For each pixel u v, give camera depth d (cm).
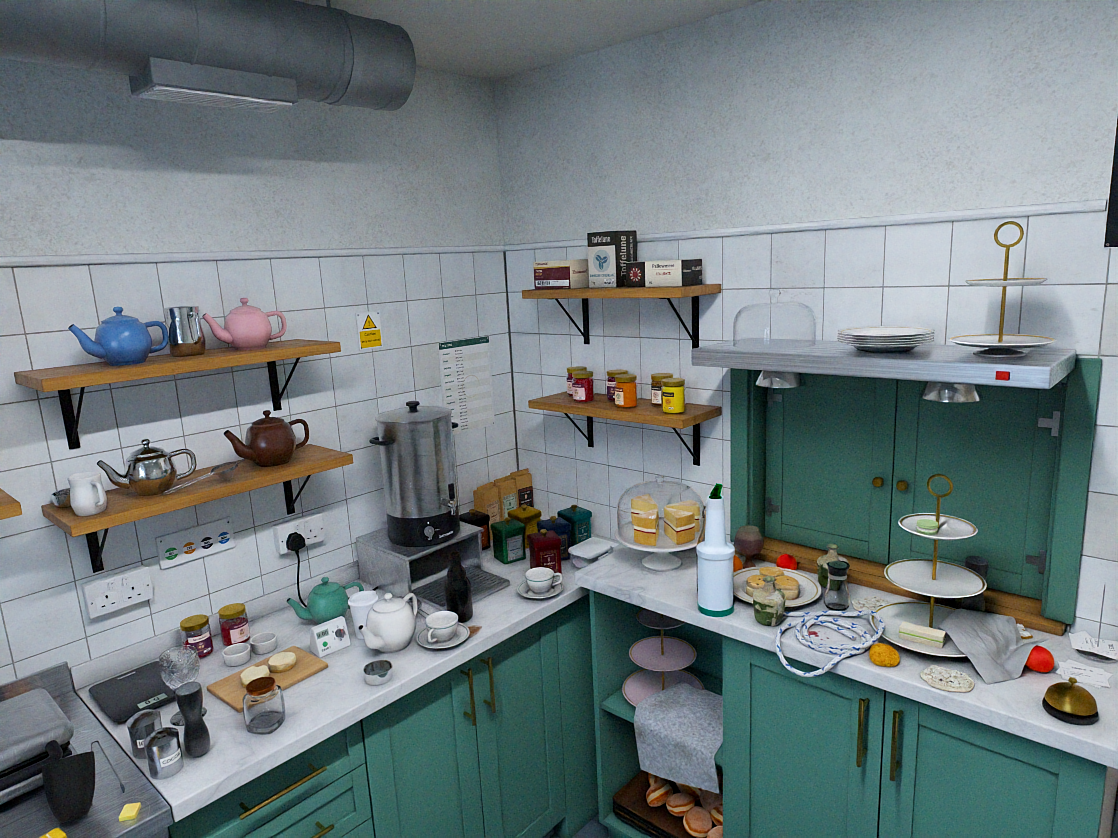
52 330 172.3
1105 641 162.9
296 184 212.3
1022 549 182.9
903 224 179.5
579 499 272.8
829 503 215.1
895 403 196.8
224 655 189.5
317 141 215.6
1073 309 159.9
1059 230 158.9
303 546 219.2
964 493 189.6
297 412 220.1
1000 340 156.9
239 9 146.3
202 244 194.9
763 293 207.9
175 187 188.6
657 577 211.8
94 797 144.1
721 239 213.7
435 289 253.0
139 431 188.5
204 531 202.2
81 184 173.4
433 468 221.3
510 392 284.9
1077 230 156.8
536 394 277.5
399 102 181.6
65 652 181.4
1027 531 181.2
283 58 154.7
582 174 243.3
